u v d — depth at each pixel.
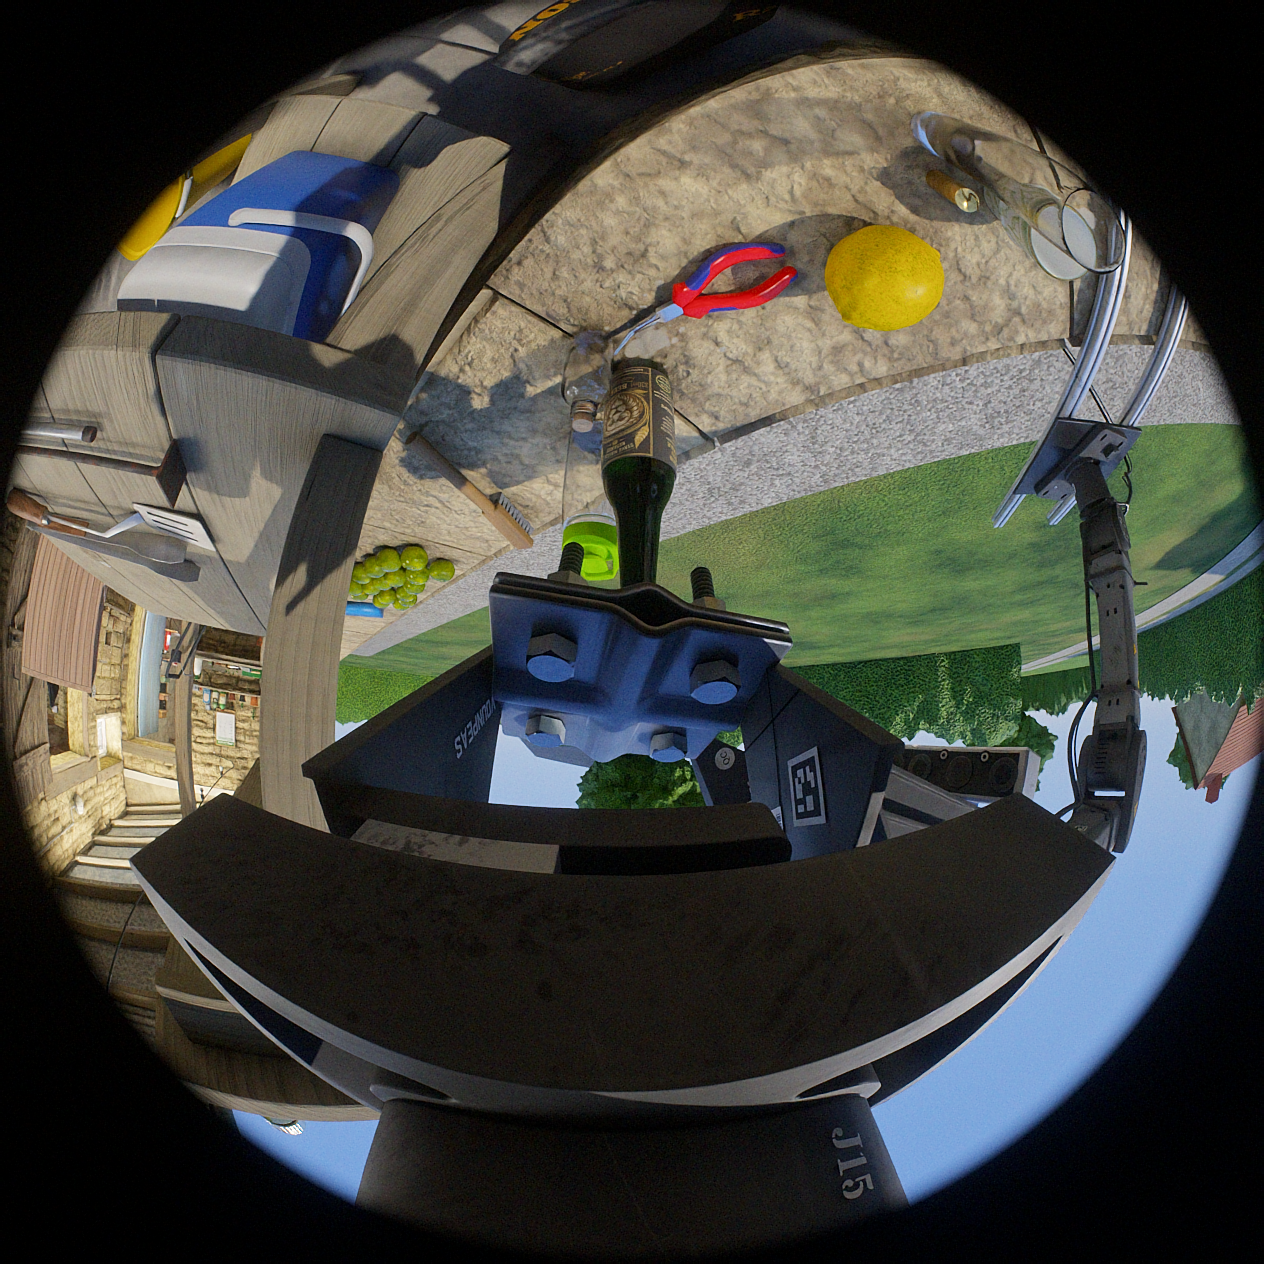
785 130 0.077
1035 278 0.093
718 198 0.143
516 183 0.217
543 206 0.267
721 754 0.158
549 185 0.380
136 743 1.738
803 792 0.064
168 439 0.087
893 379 0.285
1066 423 0.202
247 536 0.222
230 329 0.068
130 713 1.783
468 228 0.181
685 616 0.081
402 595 0.920
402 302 0.151
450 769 0.069
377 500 0.528
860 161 0.082
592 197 0.146
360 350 0.137
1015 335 0.163
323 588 0.136
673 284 0.223
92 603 0.288
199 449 0.108
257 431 0.117
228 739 2.887
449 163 0.208
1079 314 0.088
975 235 0.095
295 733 0.119
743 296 0.217
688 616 0.081
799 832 0.064
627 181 0.134
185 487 0.133
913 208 0.102
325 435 0.135
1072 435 0.212
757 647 0.082
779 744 0.078
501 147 0.203
